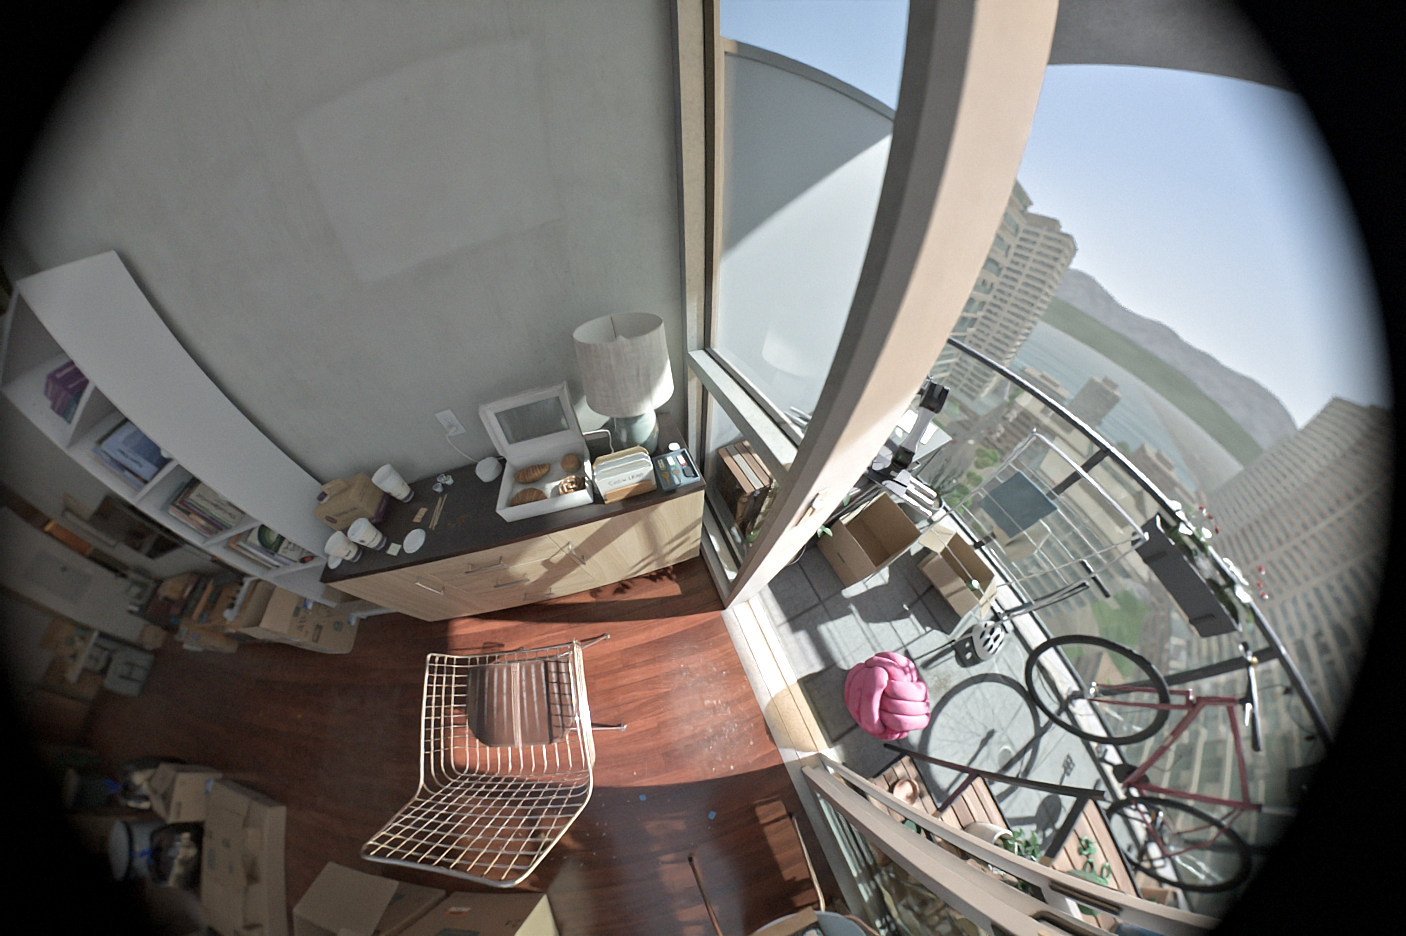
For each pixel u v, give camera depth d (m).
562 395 0.751
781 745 0.719
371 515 0.651
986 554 1.061
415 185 0.316
